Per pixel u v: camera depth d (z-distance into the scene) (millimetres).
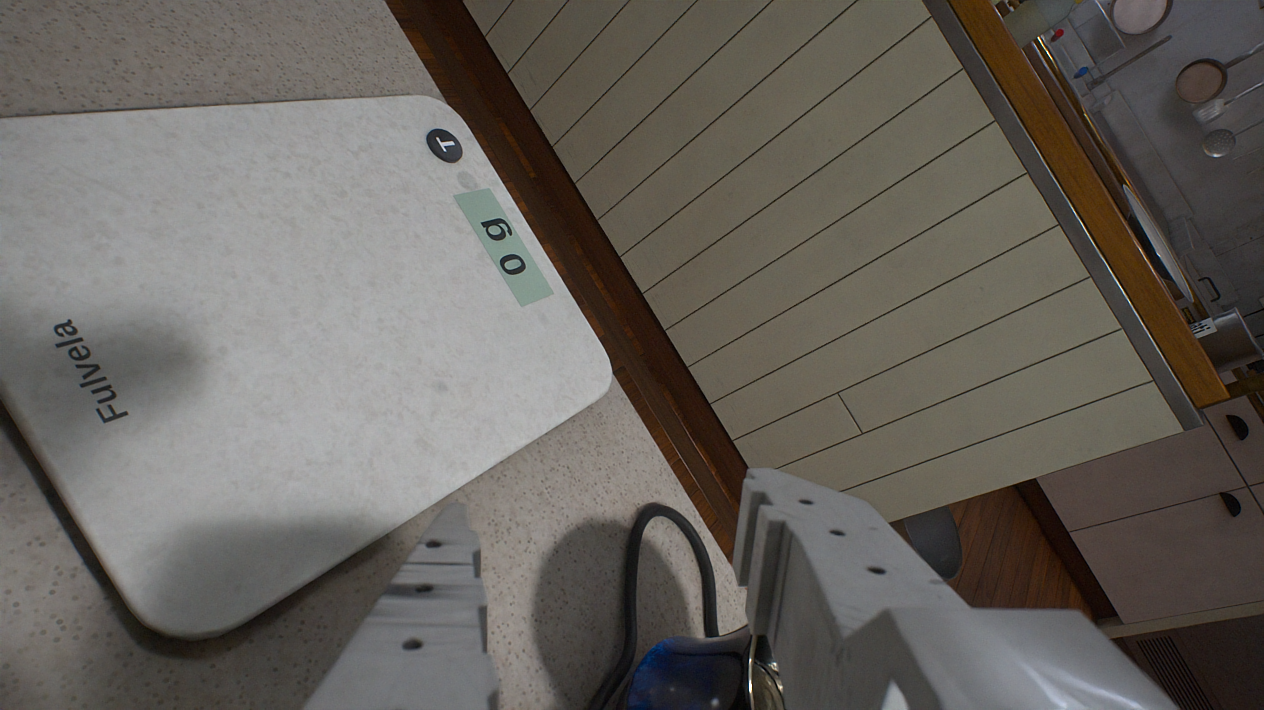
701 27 1399
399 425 266
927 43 1201
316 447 242
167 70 282
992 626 58
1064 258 1198
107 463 201
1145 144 2942
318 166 289
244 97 301
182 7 298
